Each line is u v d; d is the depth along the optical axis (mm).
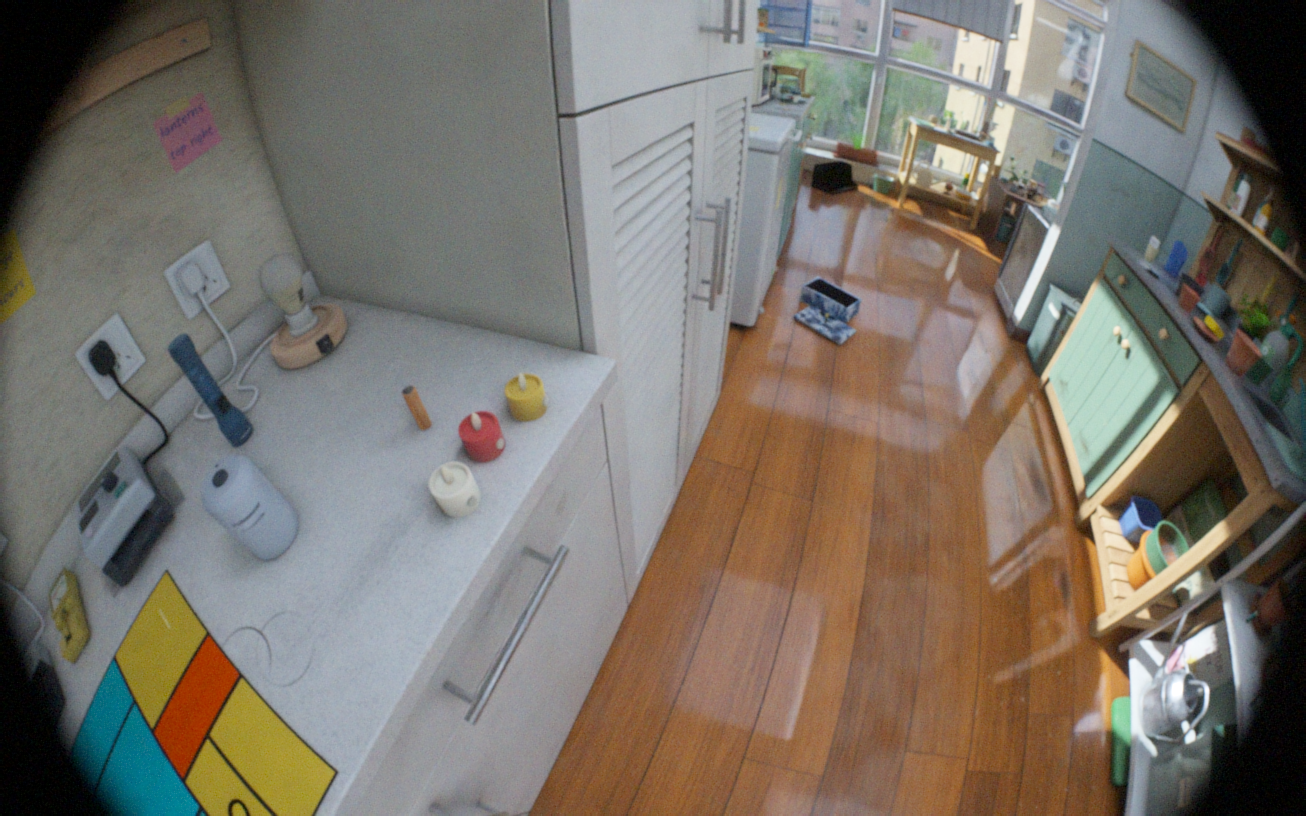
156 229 327
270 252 523
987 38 2330
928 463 1448
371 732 227
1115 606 852
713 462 1472
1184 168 910
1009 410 1627
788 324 2004
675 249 682
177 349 300
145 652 216
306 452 399
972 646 988
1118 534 1010
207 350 459
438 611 297
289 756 199
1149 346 923
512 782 573
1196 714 525
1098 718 729
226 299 472
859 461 1464
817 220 2905
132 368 339
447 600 304
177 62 241
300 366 492
